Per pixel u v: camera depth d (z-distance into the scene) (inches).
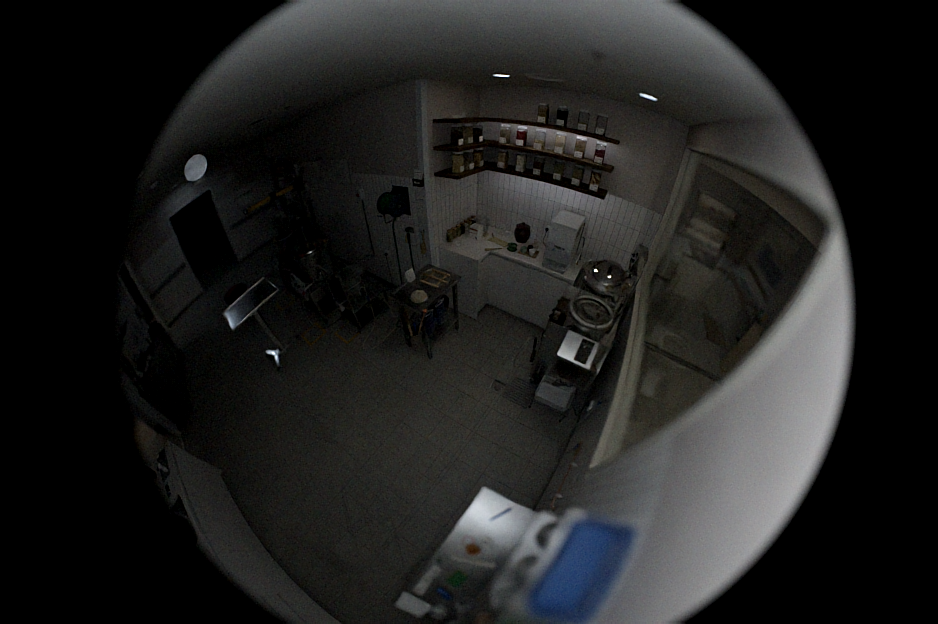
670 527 12.11
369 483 68.65
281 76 17.22
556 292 101.92
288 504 55.35
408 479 71.64
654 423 85.43
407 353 109.18
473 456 79.29
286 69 15.46
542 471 75.36
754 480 6.83
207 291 135.68
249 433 70.80
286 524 49.14
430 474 73.69
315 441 76.14
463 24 14.96
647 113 54.37
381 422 85.83
